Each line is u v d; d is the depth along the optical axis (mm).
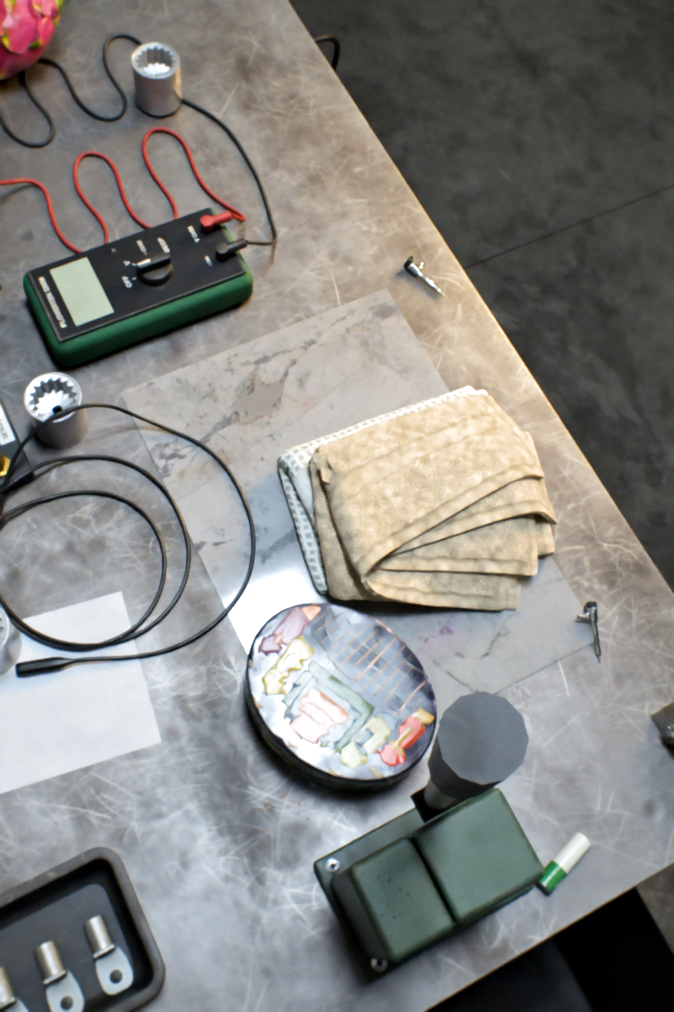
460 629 831
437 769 329
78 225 960
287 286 951
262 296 945
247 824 760
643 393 1989
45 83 1024
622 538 876
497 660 823
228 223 974
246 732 786
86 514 846
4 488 831
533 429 912
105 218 965
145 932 703
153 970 695
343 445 826
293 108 1037
